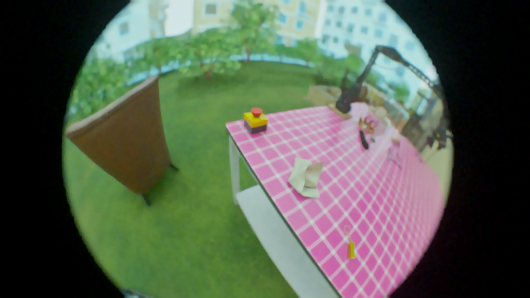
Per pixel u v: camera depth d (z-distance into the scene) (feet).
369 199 1.123
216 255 2.499
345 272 0.611
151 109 2.012
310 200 1.122
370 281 0.483
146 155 2.291
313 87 8.376
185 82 10.397
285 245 2.257
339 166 1.446
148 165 2.451
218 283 1.960
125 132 1.535
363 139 1.817
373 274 0.523
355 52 4.915
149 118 2.042
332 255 0.745
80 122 0.697
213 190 3.798
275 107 7.684
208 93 8.468
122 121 1.390
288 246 2.241
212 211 3.341
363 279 0.519
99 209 2.142
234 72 13.009
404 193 1.156
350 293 0.457
